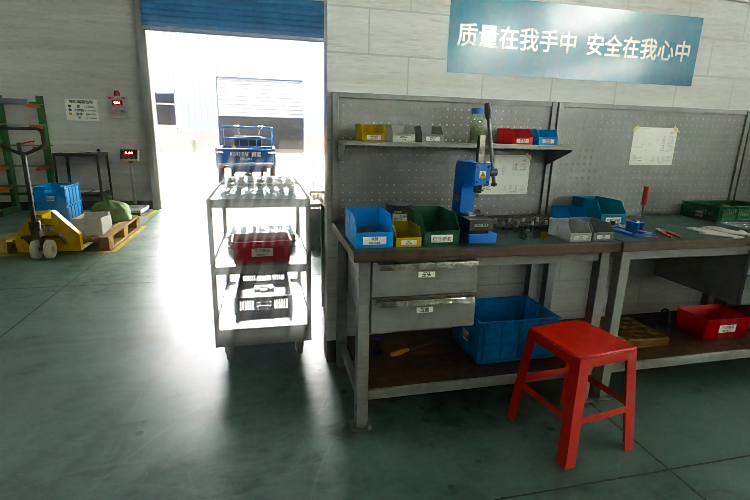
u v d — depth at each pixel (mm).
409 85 2236
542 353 2241
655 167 2641
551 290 2622
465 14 2212
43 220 4335
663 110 2550
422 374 2073
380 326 1842
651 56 2496
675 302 2974
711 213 2652
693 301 3007
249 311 2577
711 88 2636
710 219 2543
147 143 6690
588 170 2583
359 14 2104
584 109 2446
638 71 2500
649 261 2842
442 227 2013
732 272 2297
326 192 2285
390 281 1803
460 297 1856
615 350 1739
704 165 2758
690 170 2702
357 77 2171
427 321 1886
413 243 1806
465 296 1869
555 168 2480
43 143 3993
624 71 2481
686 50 2536
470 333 2234
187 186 9855
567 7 2320
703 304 2949
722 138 2698
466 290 1892
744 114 2683
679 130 2616
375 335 2459
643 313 2865
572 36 2364
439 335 2479
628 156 2581
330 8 2070
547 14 2305
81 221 4583
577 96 2455
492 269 2598
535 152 2443
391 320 1846
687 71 2570
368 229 1912
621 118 2511
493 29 2261
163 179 11059
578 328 1931
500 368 2144
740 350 2391
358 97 2154
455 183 2040
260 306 2578
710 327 2490
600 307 2080
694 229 2275
